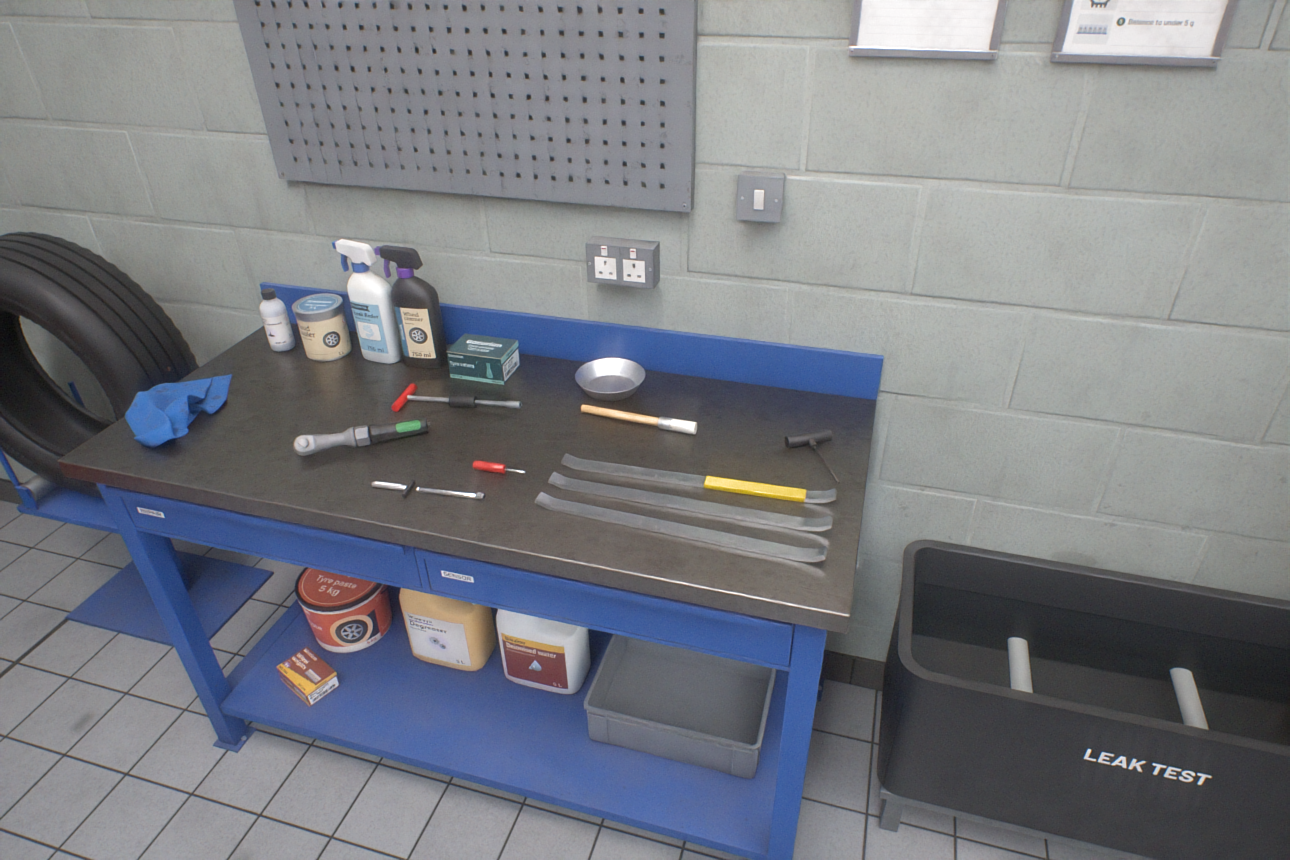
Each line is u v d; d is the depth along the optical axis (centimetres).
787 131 150.8
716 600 127.6
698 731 191.3
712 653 139.0
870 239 156.9
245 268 205.7
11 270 182.1
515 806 194.0
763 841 169.5
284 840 188.0
